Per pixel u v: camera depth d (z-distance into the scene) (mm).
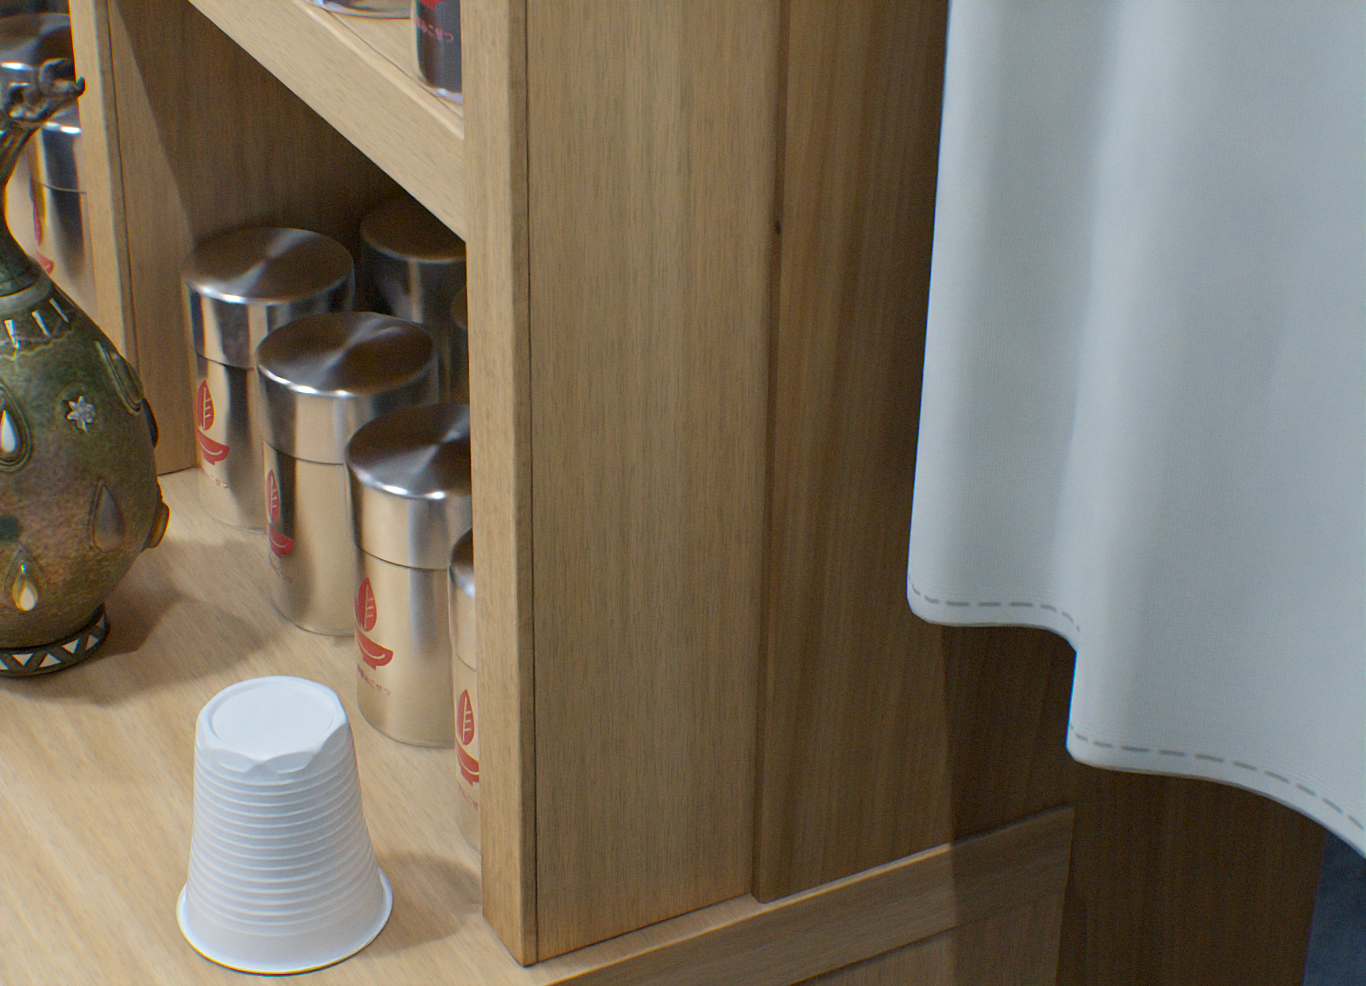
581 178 811
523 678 882
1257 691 757
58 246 1289
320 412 1056
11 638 1071
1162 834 1049
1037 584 835
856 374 881
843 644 930
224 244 1156
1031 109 765
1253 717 762
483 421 856
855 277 864
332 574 1091
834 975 996
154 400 1191
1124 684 766
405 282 1157
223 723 923
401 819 1005
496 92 793
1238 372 716
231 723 924
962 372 803
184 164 1149
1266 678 754
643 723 914
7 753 1037
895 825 979
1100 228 779
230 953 936
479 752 924
